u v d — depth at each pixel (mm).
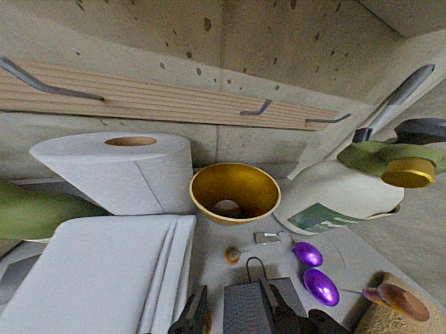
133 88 135
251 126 245
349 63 198
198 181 193
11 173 186
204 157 277
